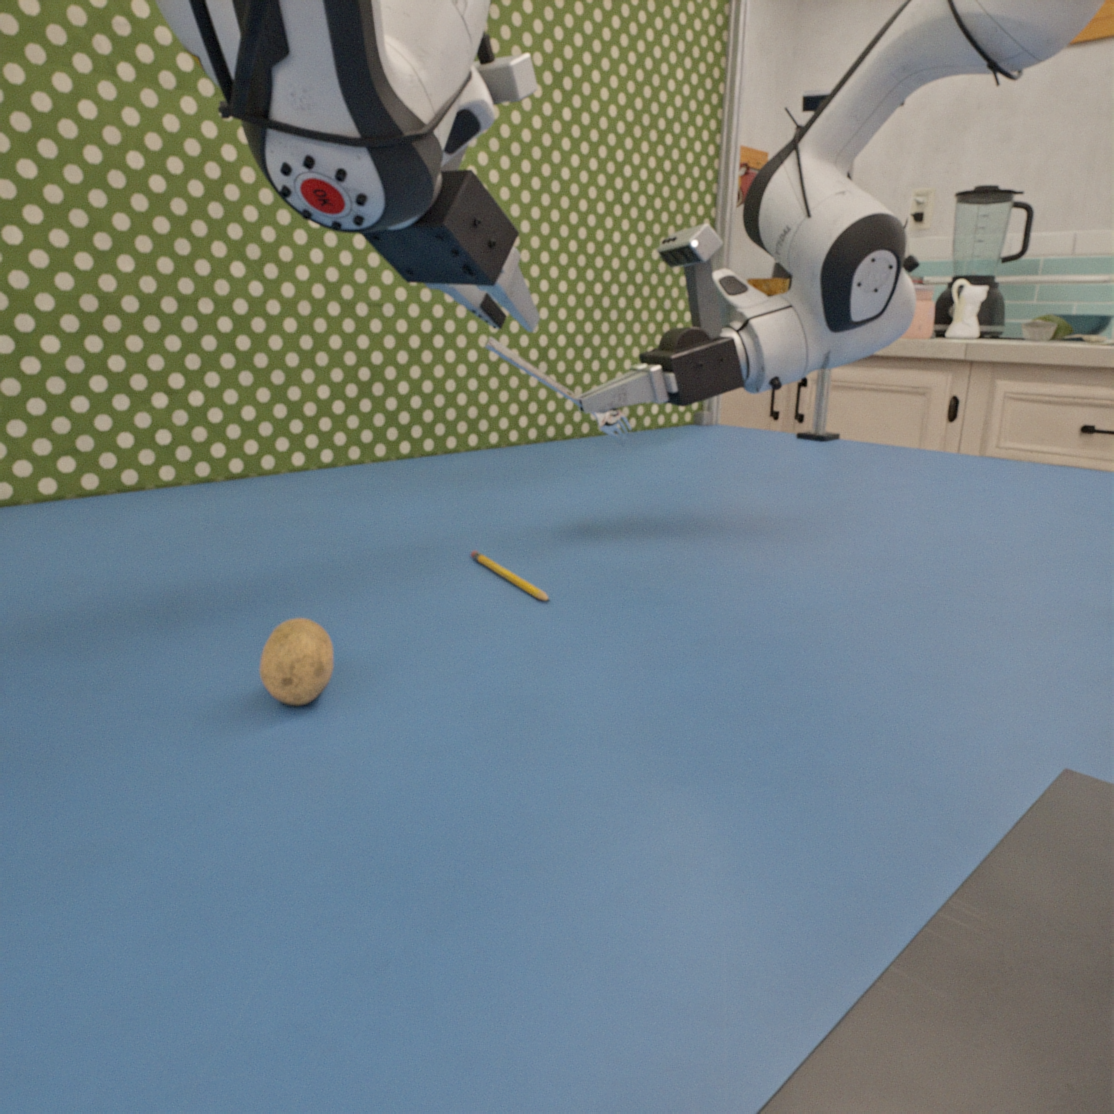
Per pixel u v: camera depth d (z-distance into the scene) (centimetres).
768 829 39.0
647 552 84.1
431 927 32.3
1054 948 28.1
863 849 37.6
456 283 66.6
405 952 31.0
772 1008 28.9
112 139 96.8
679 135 162.6
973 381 199.3
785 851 37.4
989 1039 24.5
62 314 96.9
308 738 46.3
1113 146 221.6
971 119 243.3
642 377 83.2
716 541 88.9
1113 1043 24.4
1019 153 236.6
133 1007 28.3
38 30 90.0
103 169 96.8
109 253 98.9
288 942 31.4
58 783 41.4
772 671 56.4
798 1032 27.9
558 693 52.4
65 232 95.4
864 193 79.5
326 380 121.5
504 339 142.9
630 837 38.1
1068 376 185.7
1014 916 29.6
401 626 63.0
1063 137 228.8
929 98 250.0
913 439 210.2
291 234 113.6
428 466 128.0
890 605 70.1
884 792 42.2
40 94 91.2
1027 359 186.7
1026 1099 22.6
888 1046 24.2
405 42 42.7
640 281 163.4
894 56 76.0
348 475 119.7
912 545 89.0
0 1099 24.9
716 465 134.5
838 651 60.1
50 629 60.9
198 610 65.3
